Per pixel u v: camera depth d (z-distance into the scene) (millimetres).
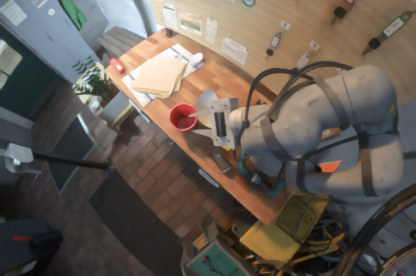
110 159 1411
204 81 645
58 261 1028
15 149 356
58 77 1605
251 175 505
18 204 1210
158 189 1329
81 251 1117
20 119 1285
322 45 231
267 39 356
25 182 1324
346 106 115
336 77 126
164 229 1223
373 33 99
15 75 874
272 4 242
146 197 1310
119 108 1209
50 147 1469
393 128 79
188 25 539
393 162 72
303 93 176
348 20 127
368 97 84
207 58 685
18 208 1189
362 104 94
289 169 294
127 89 648
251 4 283
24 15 438
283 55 360
